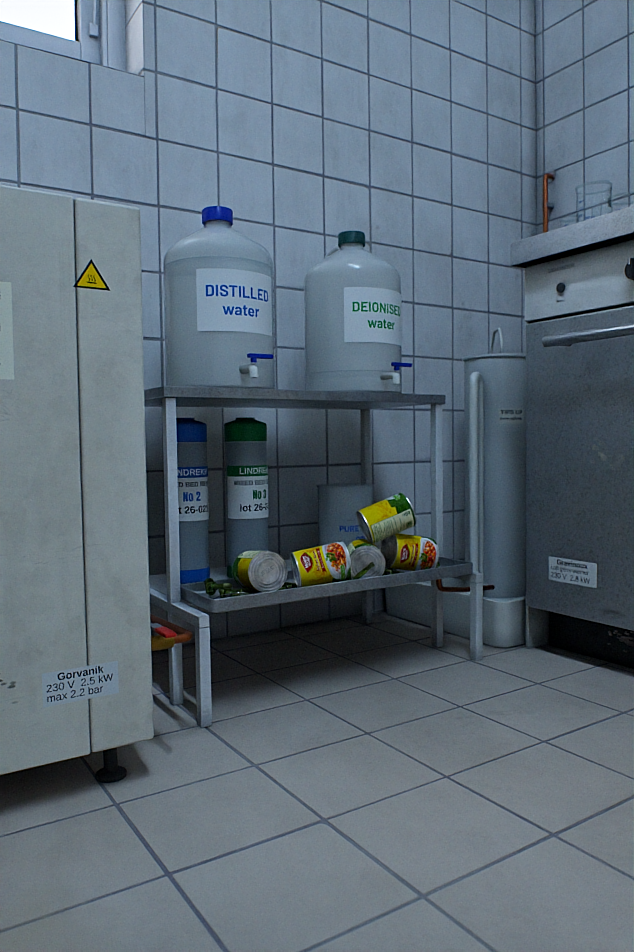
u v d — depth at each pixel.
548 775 1.014
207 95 1.675
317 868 0.800
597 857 0.812
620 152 2.039
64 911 0.729
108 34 1.662
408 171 2.008
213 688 1.399
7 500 0.896
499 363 1.832
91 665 0.960
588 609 1.464
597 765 1.042
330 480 1.904
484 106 2.158
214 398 1.337
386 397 1.540
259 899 0.746
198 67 1.660
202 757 1.091
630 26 1.992
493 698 1.323
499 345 2.228
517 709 1.267
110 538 0.968
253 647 1.678
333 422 1.902
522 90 2.244
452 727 1.193
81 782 1.012
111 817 0.915
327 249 1.872
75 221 0.929
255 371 1.314
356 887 0.764
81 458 0.946
